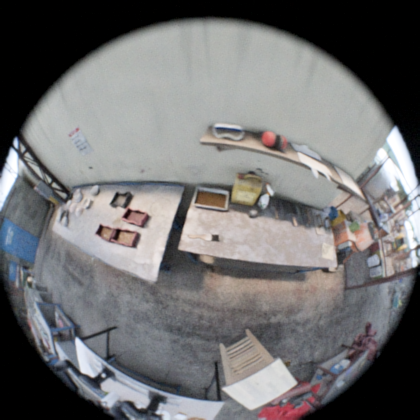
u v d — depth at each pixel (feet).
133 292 4.599
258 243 2.744
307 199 3.142
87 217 3.276
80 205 3.555
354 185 1.464
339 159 1.504
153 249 2.849
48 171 2.520
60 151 1.850
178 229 5.894
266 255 2.622
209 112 1.639
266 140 1.467
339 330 2.923
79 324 3.178
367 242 2.316
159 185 3.714
